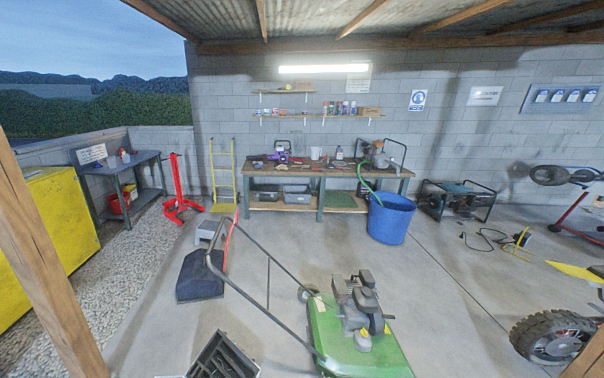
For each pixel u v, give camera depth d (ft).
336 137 9.868
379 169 8.417
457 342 4.563
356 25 6.373
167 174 11.265
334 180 10.620
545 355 3.933
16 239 2.472
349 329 4.145
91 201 8.323
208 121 10.093
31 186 5.228
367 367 3.686
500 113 8.963
